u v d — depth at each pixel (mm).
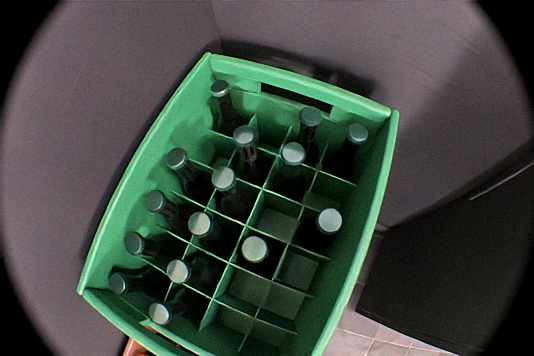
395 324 509
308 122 325
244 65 332
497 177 330
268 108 415
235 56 429
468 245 368
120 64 228
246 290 444
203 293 345
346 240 309
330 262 350
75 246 252
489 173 346
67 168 211
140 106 297
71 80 172
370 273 896
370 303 742
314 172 415
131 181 289
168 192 392
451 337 277
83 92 195
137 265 359
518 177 258
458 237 418
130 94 268
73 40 149
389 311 580
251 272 354
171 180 389
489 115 250
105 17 170
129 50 229
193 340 283
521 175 250
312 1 259
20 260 154
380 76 326
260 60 415
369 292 805
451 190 473
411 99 331
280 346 402
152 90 305
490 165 328
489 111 245
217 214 397
